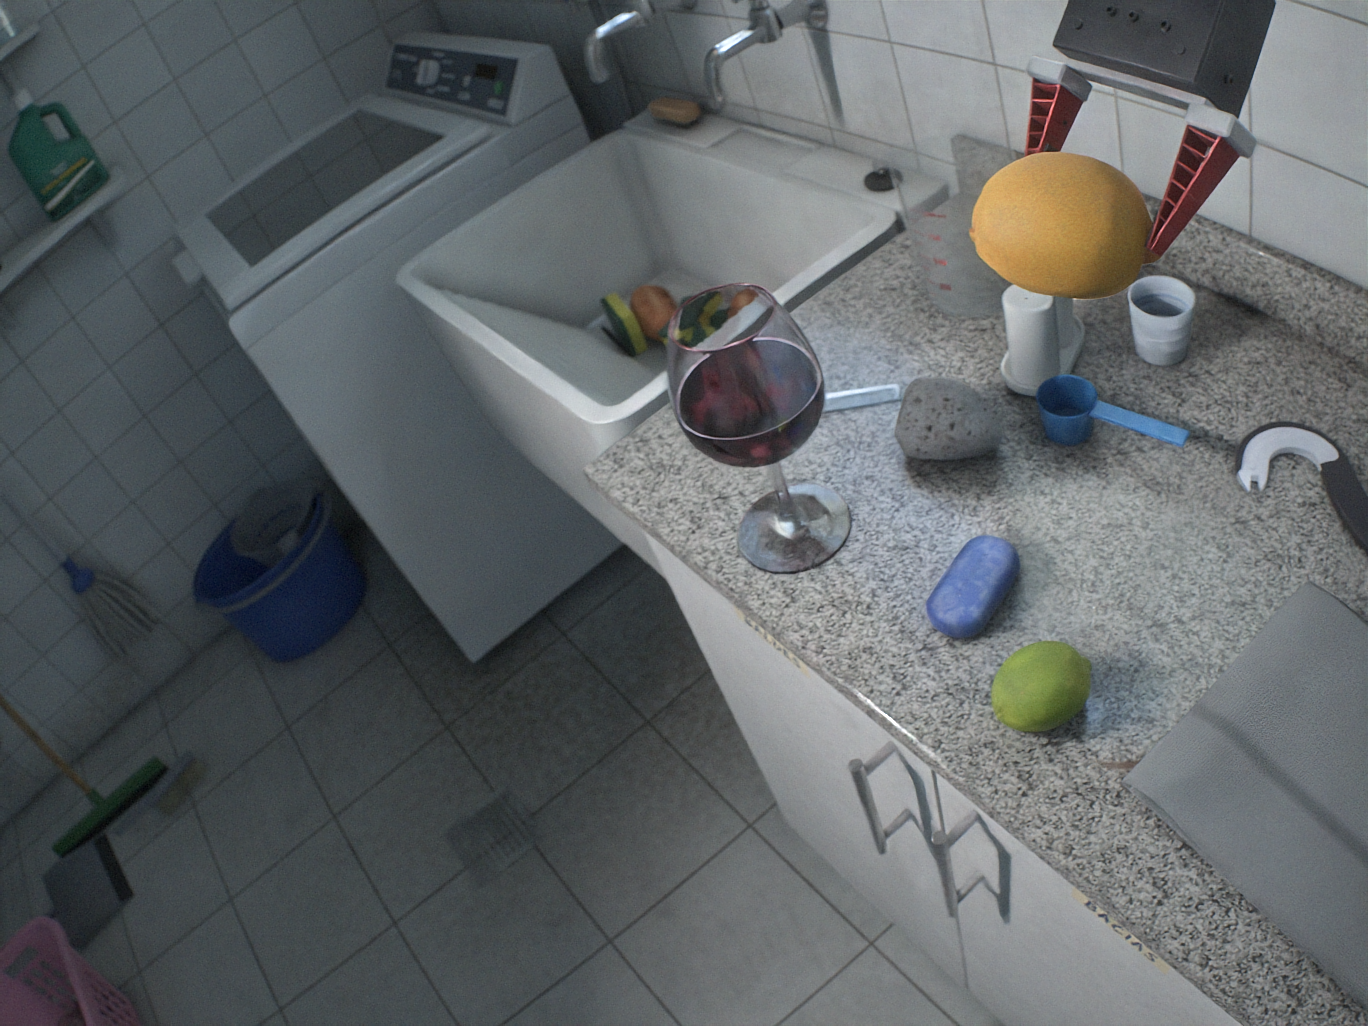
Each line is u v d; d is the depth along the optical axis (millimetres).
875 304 965
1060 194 406
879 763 772
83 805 2131
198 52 1684
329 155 1804
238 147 1846
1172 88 389
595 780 1763
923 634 702
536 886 1652
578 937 1564
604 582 2074
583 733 1840
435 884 1713
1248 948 472
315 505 2223
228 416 2134
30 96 1505
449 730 1942
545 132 1525
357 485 1642
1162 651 624
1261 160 699
